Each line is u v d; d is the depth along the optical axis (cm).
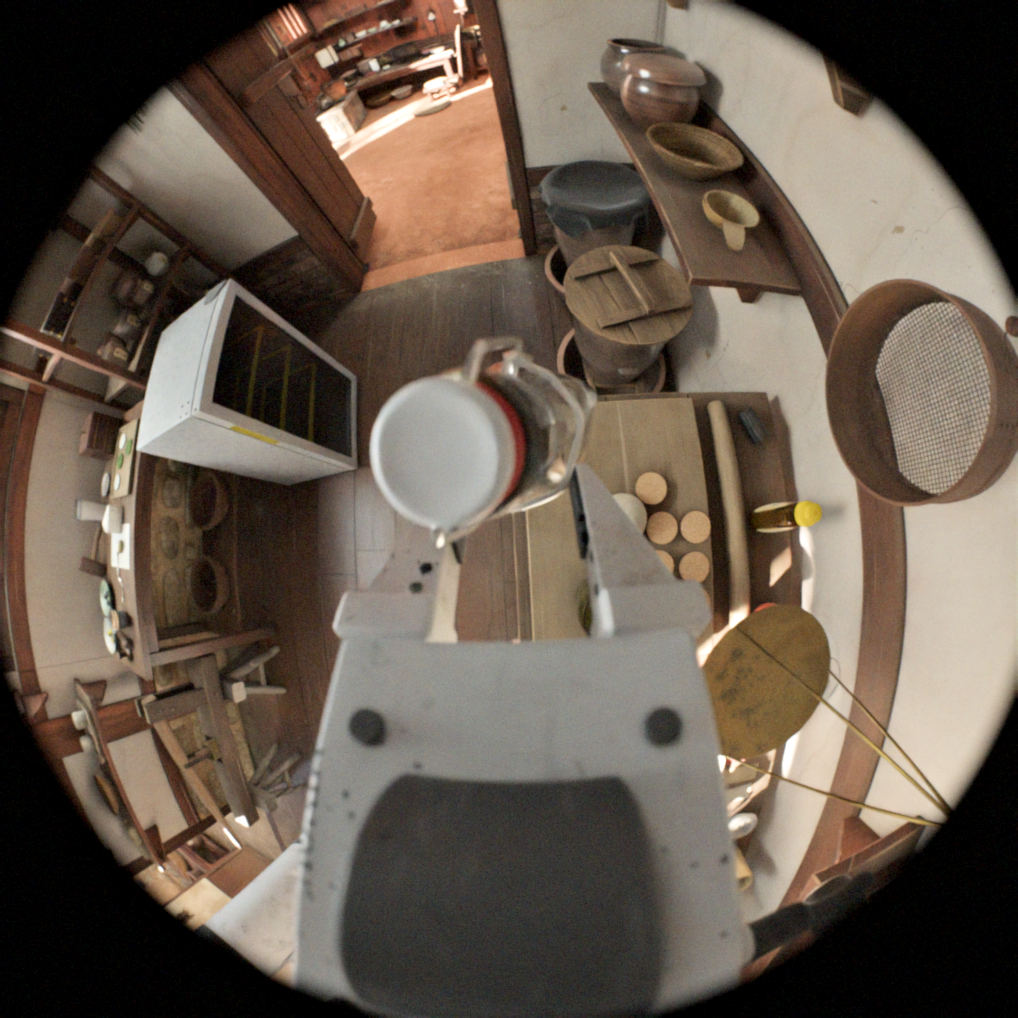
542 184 88.1
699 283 45.2
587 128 78.8
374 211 175.6
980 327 8.2
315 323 166.8
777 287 42.1
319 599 144.7
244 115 52.9
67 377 61.9
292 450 109.0
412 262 161.8
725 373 81.6
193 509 129.5
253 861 119.5
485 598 134.0
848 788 26.2
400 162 183.0
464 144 176.2
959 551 18.3
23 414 41.7
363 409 152.9
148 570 81.0
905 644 25.4
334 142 210.0
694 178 45.1
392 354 154.5
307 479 149.4
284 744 138.9
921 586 24.2
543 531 57.0
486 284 152.3
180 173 55.3
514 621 131.2
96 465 82.6
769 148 33.0
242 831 135.9
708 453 57.8
